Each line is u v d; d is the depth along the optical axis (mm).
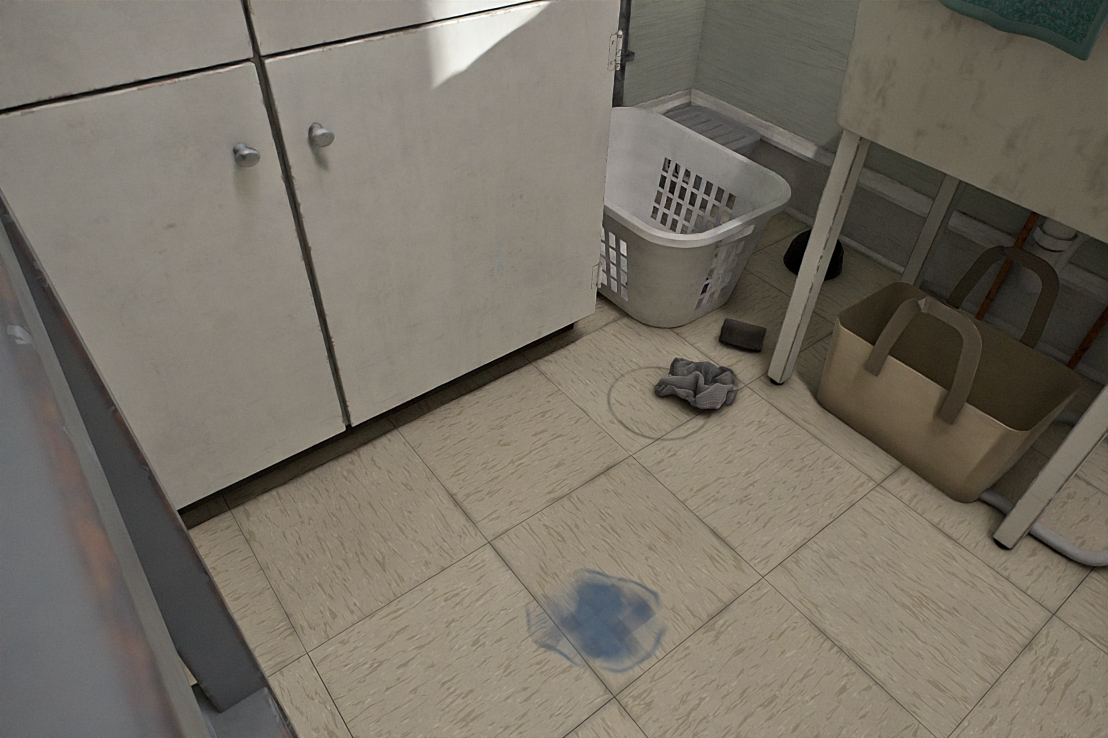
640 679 1003
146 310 867
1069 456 1021
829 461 1300
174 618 382
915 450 1259
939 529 1199
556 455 1293
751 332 1477
